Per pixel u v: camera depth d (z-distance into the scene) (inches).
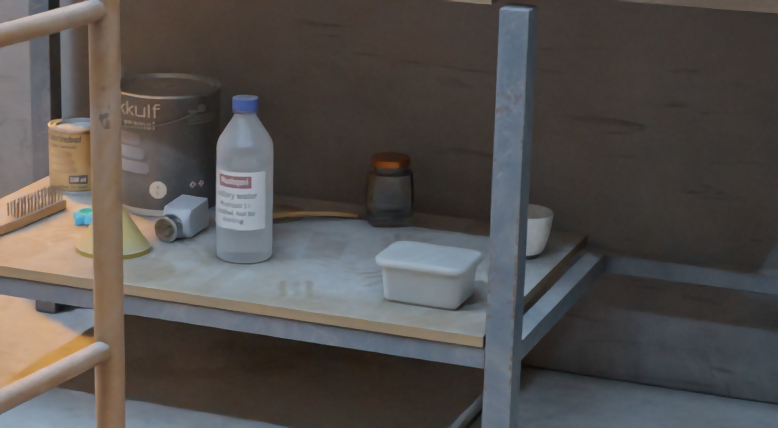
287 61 135.46
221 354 136.29
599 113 128.17
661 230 128.60
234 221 121.19
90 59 66.26
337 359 135.62
